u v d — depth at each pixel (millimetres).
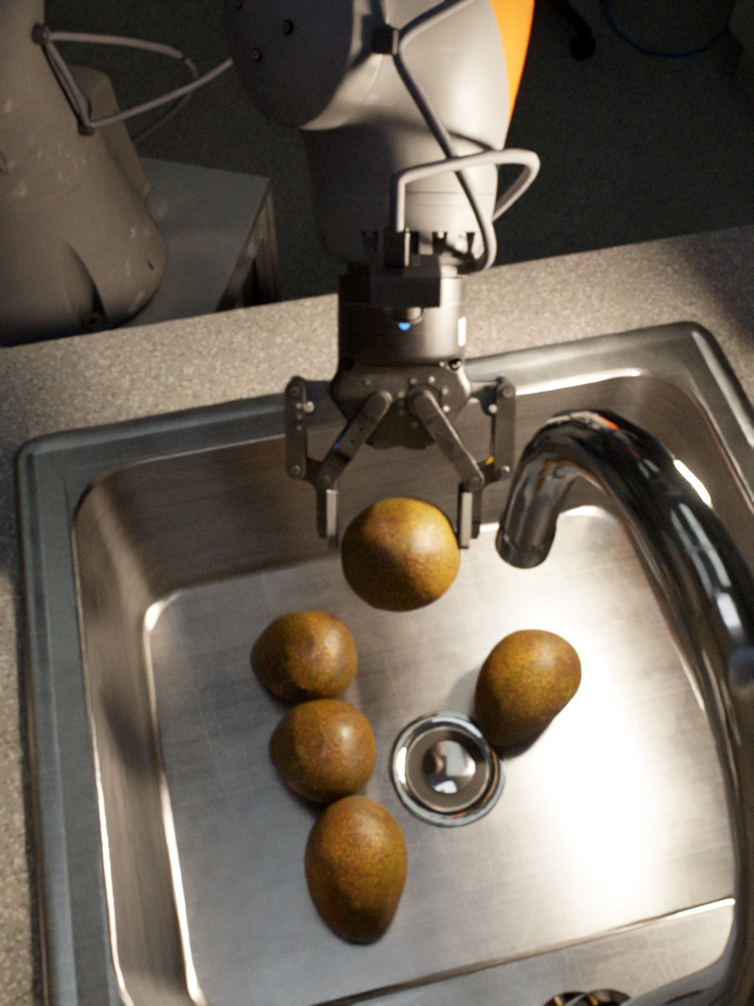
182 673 805
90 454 709
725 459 716
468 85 497
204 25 2507
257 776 761
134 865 624
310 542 841
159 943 642
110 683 674
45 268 951
